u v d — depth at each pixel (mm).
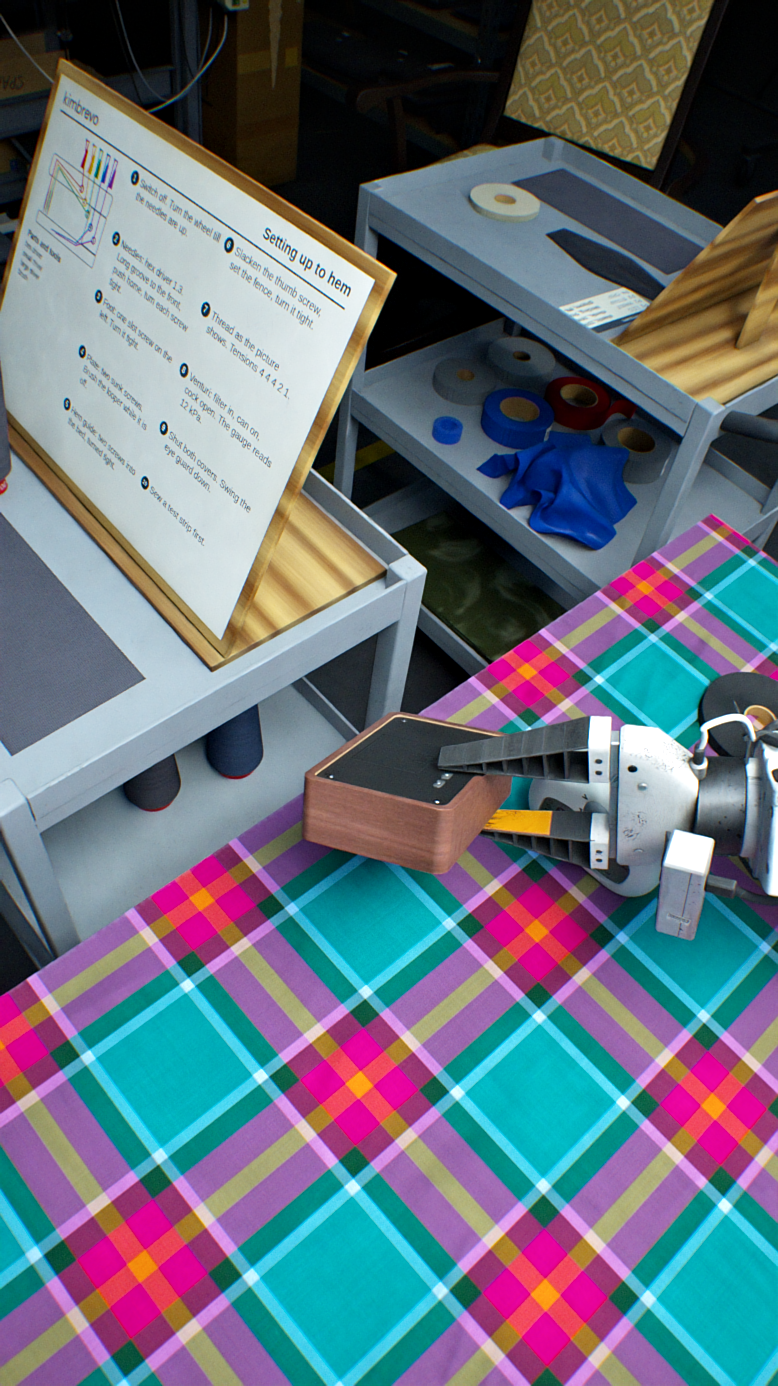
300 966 700
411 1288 578
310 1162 618
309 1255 584
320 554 855
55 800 678
